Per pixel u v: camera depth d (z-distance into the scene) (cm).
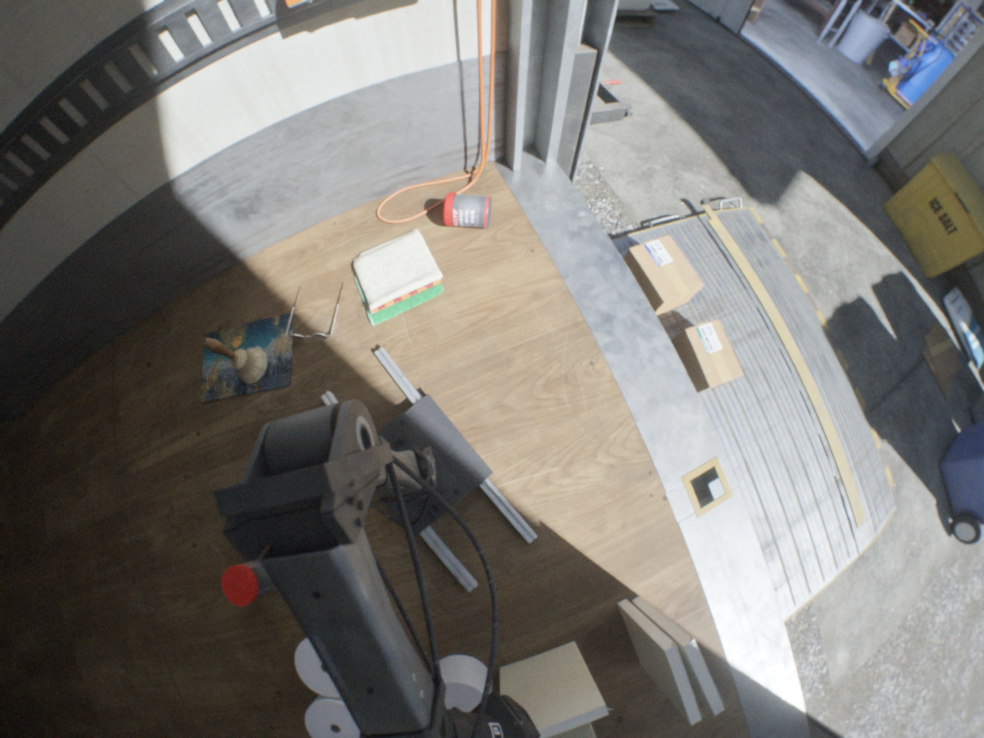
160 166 45.3
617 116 76.3
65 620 53.0
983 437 90.7
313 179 66.8
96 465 64.7
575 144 82.6
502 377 69.0
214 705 51.2
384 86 53.6
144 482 63.9
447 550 59.7
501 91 63.5
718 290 129.6
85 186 38.3
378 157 69.0
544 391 68.2
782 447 113.5
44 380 66.6
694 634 55.6
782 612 97.7
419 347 70.8
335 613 18.9
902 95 190.5
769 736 47.4
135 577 58.1
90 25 19.0
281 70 42.5
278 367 70.0
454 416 67.3
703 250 134.5
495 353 70.2
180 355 71.7
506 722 31.3
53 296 50.2
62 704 44.9
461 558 60.9
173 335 73.2
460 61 53.9
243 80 40.7
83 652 51.1
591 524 62.0
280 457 22.5
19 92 18.2
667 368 69.0
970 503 91.6
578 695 40.1
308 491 17.6
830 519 105.4
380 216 78.4
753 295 129.4
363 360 70.3
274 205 67.9
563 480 64.1
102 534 60.3
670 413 66.7
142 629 54.8
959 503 98.4
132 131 36.6
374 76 51.1
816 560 101.8
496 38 51.3
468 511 63.0
